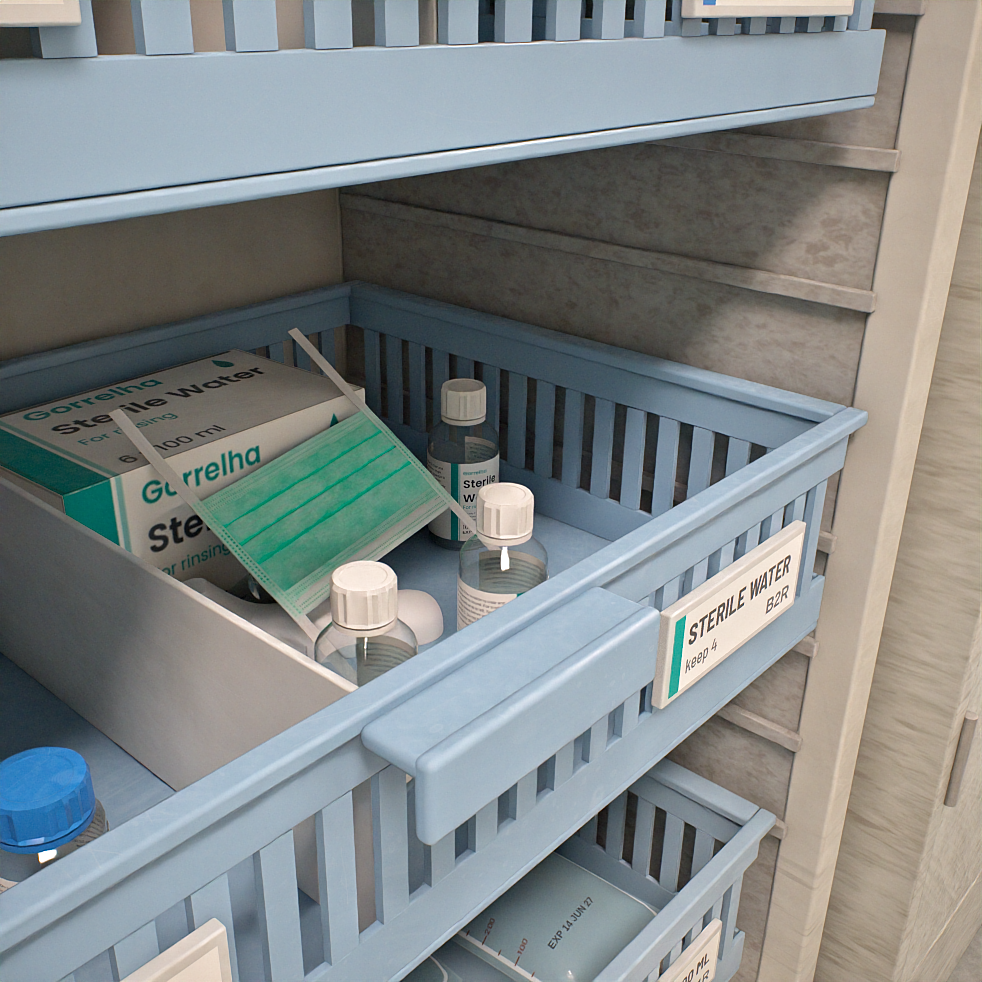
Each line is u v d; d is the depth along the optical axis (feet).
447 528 2.218
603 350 2.160
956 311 1.926
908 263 1.773
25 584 1.700
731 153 1.928
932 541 2.089
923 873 2.382
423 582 2.125
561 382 2.251
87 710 1.688
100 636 1.568
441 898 1.307
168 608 1.397
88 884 0.871
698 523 1.502
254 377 2.167
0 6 0.666
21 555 1.674
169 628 1.413
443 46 0.974
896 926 2.425
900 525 2.016
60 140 0.738
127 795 1.555
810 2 1.393
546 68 1.084
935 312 1.820
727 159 1.937
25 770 1.247
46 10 0.687
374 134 0.943
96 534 1.492
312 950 1.311
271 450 1.970
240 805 0.977
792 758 2.251
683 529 1.474
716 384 1.995
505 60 1.037
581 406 2.239
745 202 1.939
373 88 0.927
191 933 0.993
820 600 2.002
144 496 1.776
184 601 1.362
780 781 2.291
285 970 1.119
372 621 1.440
